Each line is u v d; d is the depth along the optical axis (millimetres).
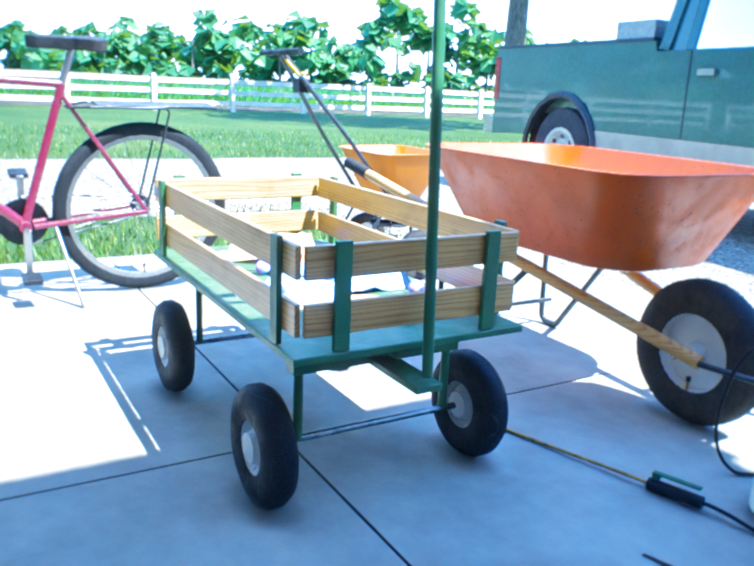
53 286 3002
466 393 1721
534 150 2710
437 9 1275
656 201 1801
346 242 1302
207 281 1788
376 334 1461
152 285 3044
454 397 1739
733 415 1865
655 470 1630
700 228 1959
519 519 1506
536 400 2103
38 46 2535
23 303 2761
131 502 1499
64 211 2767
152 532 1403
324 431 1555
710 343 1931
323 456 1726
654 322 2034
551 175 1934
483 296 1494
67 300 2824
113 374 2142
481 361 1683
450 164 2320
